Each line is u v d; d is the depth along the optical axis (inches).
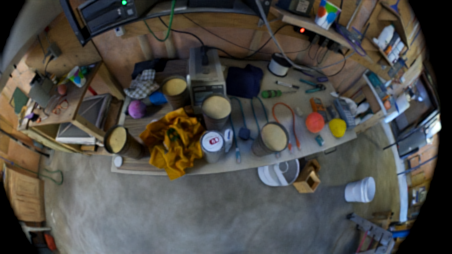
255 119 18.25
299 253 24.87
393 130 57.81
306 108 20.18
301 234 29.46
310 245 25.96
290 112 19.46
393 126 61.13
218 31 20.99
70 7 3.46
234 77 22.17
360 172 39.87
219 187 39.44
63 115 12.60
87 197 29.81
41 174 22.43
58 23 7.01
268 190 39.17
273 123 12.60
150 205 34.21
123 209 31.57
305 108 20.16
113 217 28.96
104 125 26.71
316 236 27.72
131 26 15.85
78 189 30.11
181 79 14.90
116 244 23.11
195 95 16.40
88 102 27.80
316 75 25.73
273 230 31.62
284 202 36.76
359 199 25.99
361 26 13.80
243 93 20.52
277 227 32.11
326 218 31.24
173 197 36.63
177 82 14.65
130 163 14.06
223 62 23.41
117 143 10.57
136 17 7.42
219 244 29.36
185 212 34.49
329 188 37.98
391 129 58.07
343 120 17.47
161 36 20.57
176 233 30.37
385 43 9.79
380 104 22.02
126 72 25.33
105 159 39.57
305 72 25.07
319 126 15.53
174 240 28.92
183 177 40.29
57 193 24.18
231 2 8.33
